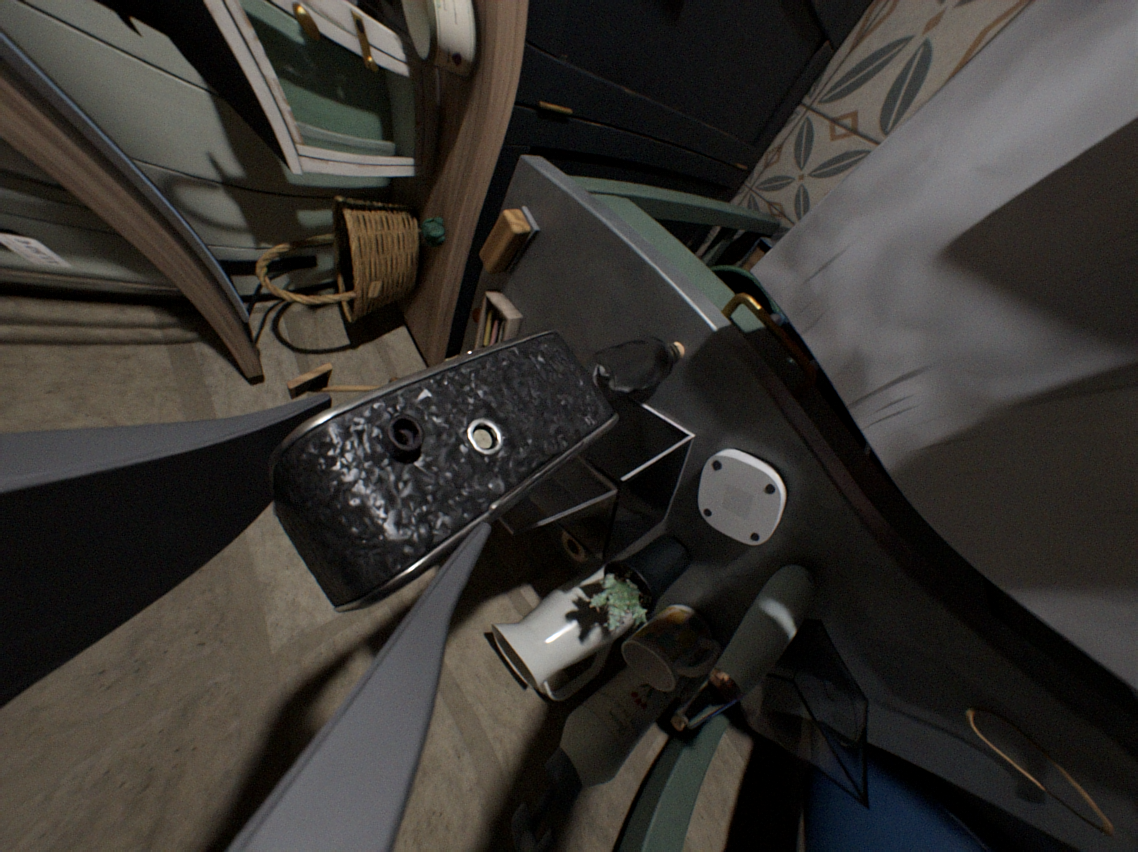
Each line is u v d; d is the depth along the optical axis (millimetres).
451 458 95
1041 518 173
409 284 671
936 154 158
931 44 656
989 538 185
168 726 391
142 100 479
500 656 534
